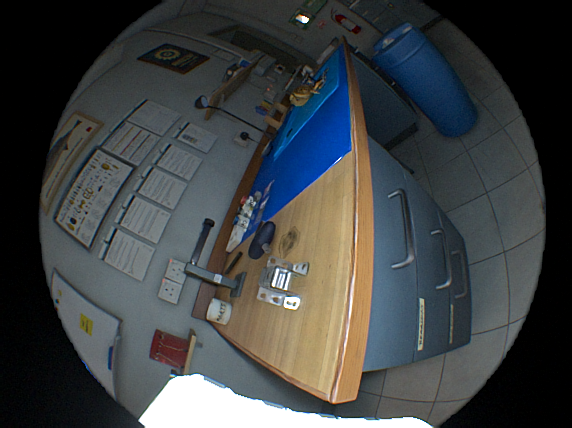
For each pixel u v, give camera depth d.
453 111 0.709
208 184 0.931
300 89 0.683
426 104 0.776
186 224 0.809
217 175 0.975
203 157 0.965
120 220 0.636
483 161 0.660
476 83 0.695
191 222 0.825
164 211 0.761
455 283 0.407
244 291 0.427
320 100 0.554
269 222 0.390
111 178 0.650
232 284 0.464
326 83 0.601
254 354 0.261
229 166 1.031
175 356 0.484
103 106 0.685
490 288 0.475
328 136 0.370
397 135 1.266
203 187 0.912
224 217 0.918
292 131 0.711
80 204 0.526
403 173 0.418
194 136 0.964
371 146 0.366
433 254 0.362
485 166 0.645
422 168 1.049
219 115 1.120
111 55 0.611
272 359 0.216
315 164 0.367
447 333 0.308
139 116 0.809
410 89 0.753
